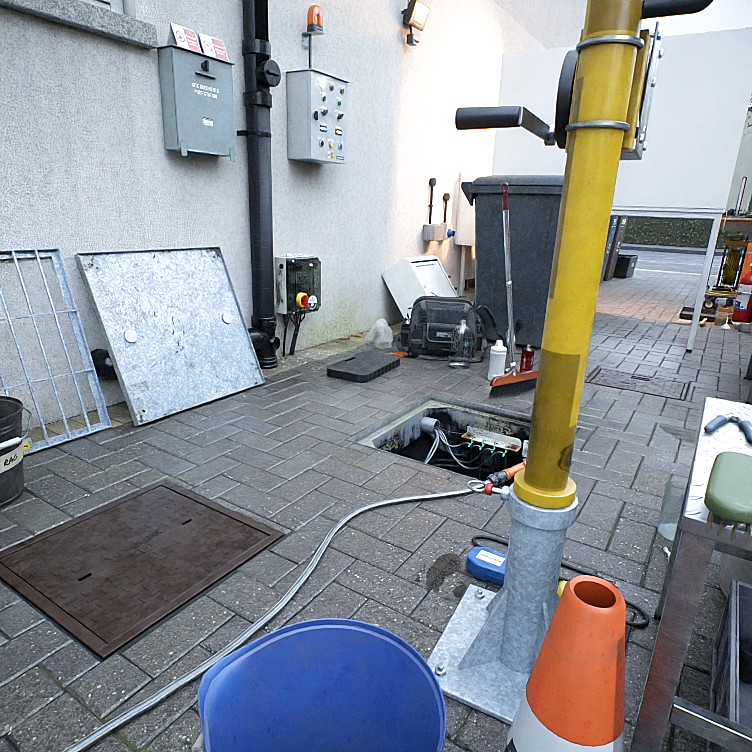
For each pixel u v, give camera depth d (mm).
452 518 1514
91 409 2169
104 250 2084
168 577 1234
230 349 2456
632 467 1865
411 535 1425
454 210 4570
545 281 3254
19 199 1808
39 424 2005
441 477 1745
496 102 4852
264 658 732
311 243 3105
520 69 3603
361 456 1867
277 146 2737
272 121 2678
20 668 980
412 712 721
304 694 779
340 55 2999
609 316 4700
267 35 2392
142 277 2176
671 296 6075
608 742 484
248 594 1186
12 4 1648
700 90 3142
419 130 3846
